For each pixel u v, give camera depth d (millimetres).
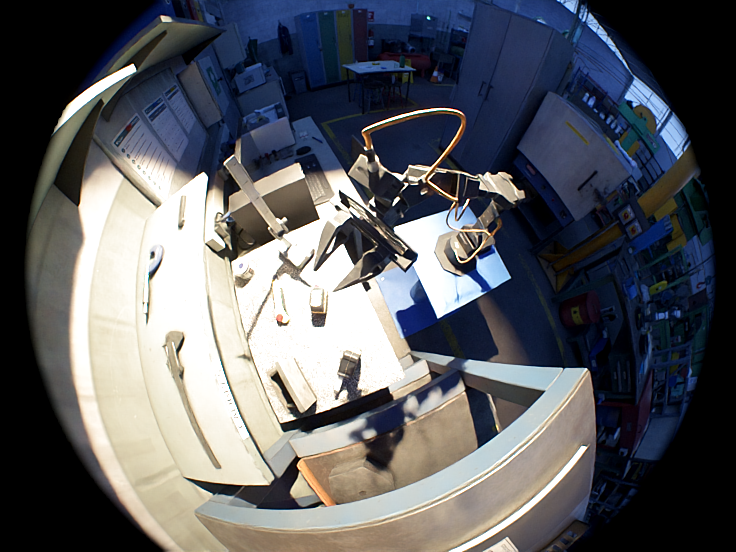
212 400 182
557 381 185
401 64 1858
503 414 1204
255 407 501
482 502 99
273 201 636
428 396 502
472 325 1486
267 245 704
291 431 530
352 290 647
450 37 2409
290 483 370
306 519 111
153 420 143
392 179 172
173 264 249
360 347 587
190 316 221
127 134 158
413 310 1524
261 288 648
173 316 219
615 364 709
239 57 964
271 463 311
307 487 417
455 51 2729
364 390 542
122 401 96
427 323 1489
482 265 813
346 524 101
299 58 2368
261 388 600
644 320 486
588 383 138
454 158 2038
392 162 2077
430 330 1482
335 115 2498
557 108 670
